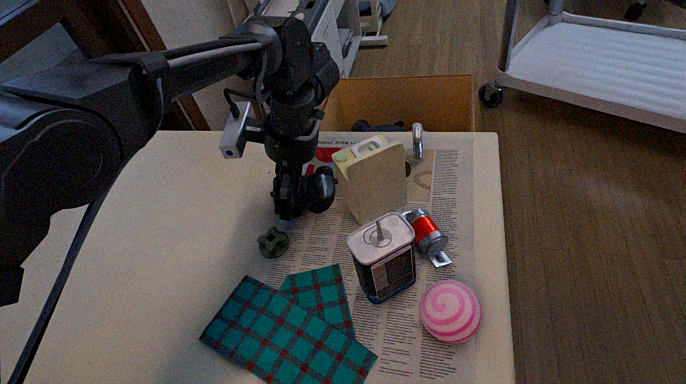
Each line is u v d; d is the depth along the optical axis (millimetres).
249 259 591
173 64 281
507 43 1394
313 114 498
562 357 977
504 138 1514
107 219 709
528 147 1460
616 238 1159
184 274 595
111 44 1030
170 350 517
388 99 1209
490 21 2113
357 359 456
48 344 558
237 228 637
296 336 490
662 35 1498
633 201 1230
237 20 1496
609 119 1479
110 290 601
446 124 1232
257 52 379
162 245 643
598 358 962
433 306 436
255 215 649
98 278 621
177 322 542
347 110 1278
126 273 617
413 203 604
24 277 652
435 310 433
